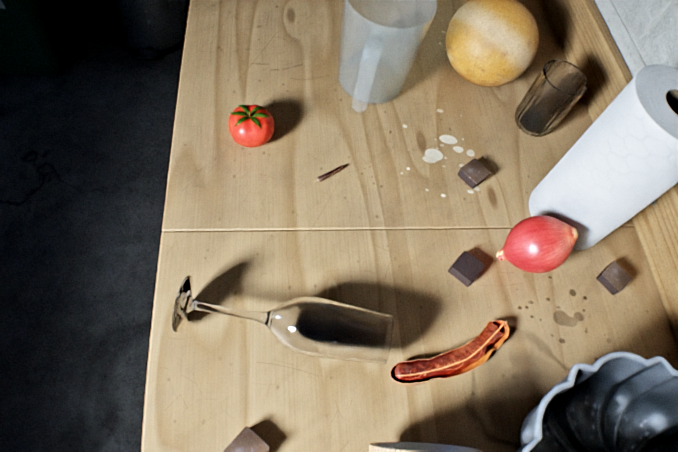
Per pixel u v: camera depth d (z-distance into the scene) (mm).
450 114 718
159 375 477
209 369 488
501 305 580
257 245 563
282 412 481
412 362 516
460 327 557
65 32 1678
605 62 730
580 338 577
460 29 694
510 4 681
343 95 700
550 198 607
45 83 1662
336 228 593
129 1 1580
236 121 595
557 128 743
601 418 526
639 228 665
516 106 751
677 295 597
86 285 1355
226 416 470
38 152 1528
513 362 548
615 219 564
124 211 1485
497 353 550
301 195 606
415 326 548
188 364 487
